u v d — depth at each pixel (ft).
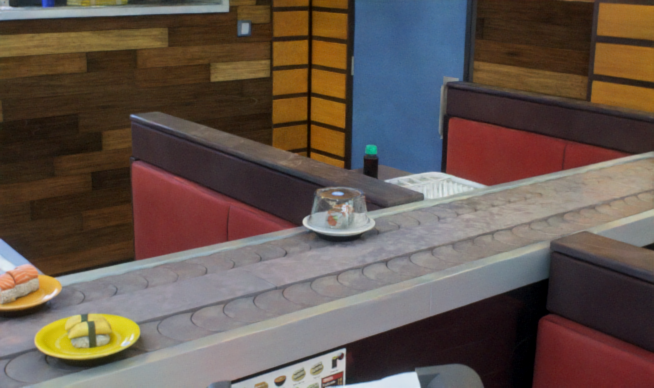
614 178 7.632
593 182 7.480
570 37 11.769
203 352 4.175
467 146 12.805
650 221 6.465
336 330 4.691
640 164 8.188
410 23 14.181
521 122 12.082
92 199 14.351
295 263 5.338
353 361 4.918
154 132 9.580
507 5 12.542
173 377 4.098
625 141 10.797
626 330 5.322
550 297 5.767
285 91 16.219
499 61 12.818
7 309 4.408
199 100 15.212
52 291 4.646
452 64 13.571
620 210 6.637
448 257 5.526
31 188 13.664
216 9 14.926
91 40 13.735
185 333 4.344
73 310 4.565
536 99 11.806
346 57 15.582
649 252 5.467
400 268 5.317
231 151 8.309
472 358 5.587
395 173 11.957
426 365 5.319
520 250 5.639
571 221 6.335
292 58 16.150
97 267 14.669
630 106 11.100
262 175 7.946
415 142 14.506
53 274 14.217
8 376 3.862
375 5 14.794
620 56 11.110
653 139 10.479
